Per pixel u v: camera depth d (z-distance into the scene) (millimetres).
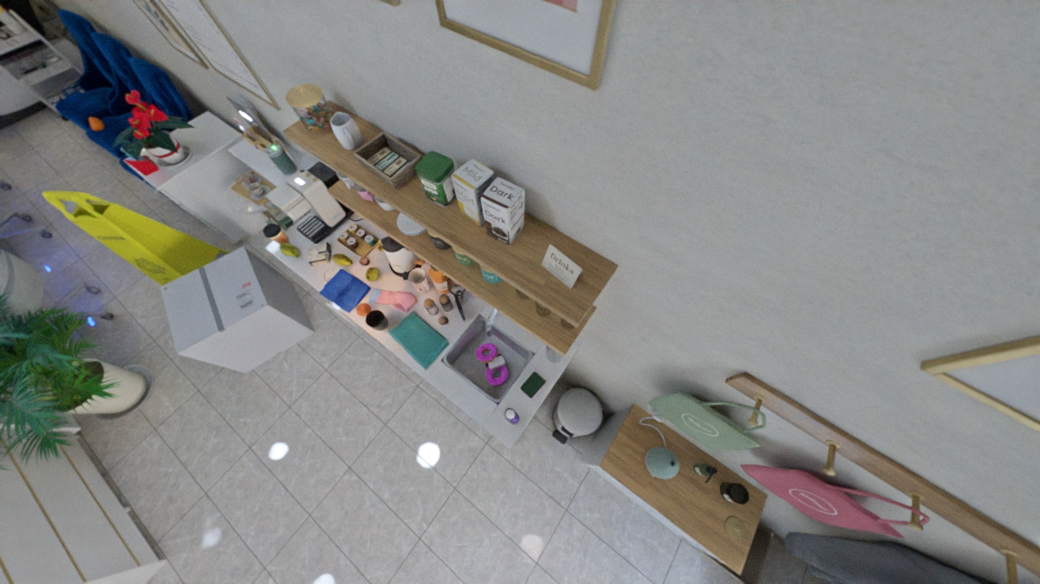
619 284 930
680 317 870
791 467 1123
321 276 1657
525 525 1932
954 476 698
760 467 1110
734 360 867
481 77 673
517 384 1412
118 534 1797
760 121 437
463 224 926
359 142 1050
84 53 3005
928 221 408
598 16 450
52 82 3573
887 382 624
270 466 2083
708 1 381
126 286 2665
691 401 1048
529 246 891
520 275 852
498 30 557
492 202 768
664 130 524
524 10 505
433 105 838
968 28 291
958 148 348
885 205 423
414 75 796
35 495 1679
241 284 2076
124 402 2172
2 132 3502
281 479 2050
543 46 529
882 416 696
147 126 2070
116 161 3292
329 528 1937
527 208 927
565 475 2042
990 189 356
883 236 450
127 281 2685
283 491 2022
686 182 569
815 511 1070
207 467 2084
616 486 1928
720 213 573
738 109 442
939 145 355
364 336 2455
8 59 3361
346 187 1361
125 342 2456
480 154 872
